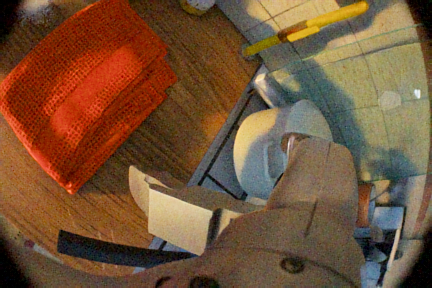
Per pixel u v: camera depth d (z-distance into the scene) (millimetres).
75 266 224
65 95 231
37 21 209
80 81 245
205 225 86
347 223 57
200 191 103
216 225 90
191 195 97
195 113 383
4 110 166
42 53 201
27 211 195
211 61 415
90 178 265
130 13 307
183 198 93
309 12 353
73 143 236
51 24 227
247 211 87
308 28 321
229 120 456
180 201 90
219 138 436
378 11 256
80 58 244
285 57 481
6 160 184
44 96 211
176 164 352
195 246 89
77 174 239
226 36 449
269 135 356
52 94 218
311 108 372
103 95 265
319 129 372
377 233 503
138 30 313
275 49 477
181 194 96
